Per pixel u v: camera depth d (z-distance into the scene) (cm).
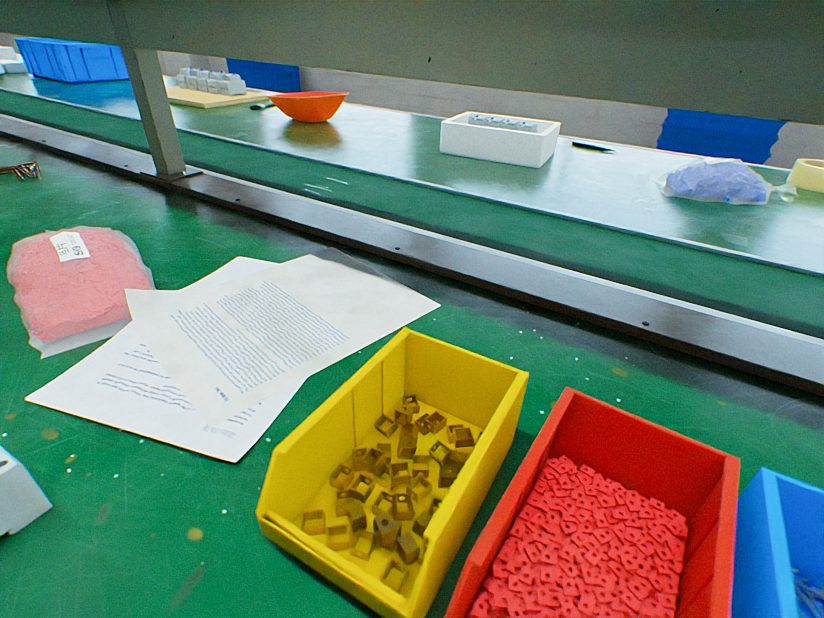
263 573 26.7
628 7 37.6
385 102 424.2
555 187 93.0
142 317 45.9
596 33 39.6
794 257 68.2
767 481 24.7
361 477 30.4
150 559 27.1
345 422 31.3
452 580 26.8
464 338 47.3
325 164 100.7
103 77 195.2
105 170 90.5
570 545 27.0
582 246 68.5
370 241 64.0
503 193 88.3
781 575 20.4
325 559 23.9
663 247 69.4
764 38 34.2
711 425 38.2
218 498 30.7
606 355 45.8
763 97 35.8
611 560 26.6
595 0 38.5
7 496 27.0
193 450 33.9
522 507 30.6
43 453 33.2
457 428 33.9
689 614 22.8
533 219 77.2
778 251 69.9
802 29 33.0
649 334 47.9
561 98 344.2
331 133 127.2
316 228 67.3
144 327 45.3
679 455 27.8
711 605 19.3
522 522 28.5
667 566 26.3
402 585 25.9
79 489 30.8
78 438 34.4
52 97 157.6
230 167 95.7
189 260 59.5
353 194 84.3
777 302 56.4
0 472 26.4
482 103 377.3
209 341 45.0
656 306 52.1
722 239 73.0
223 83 162.4
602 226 75.3
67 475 31.7
